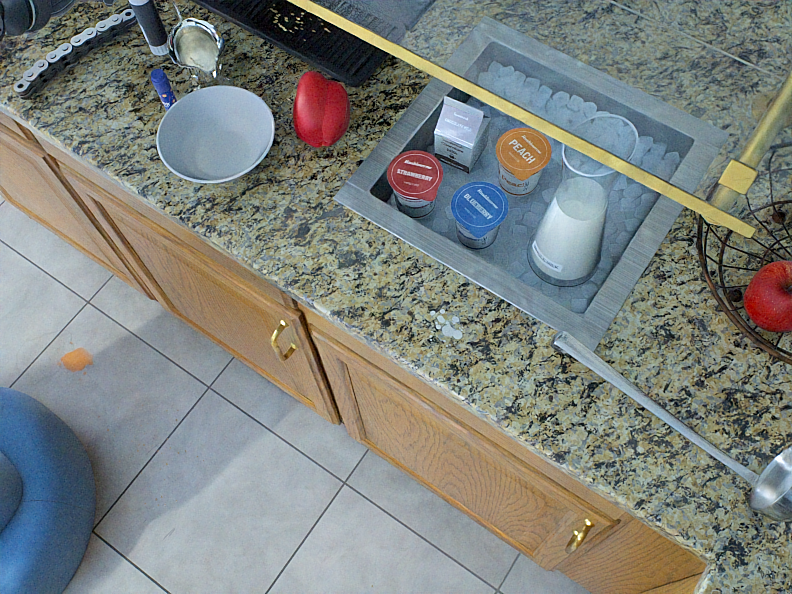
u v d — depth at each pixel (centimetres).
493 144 111.1
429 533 172.0
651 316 93.1
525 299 94.3
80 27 115.3
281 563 170.5
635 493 84.6
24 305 198.8
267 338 138.6
